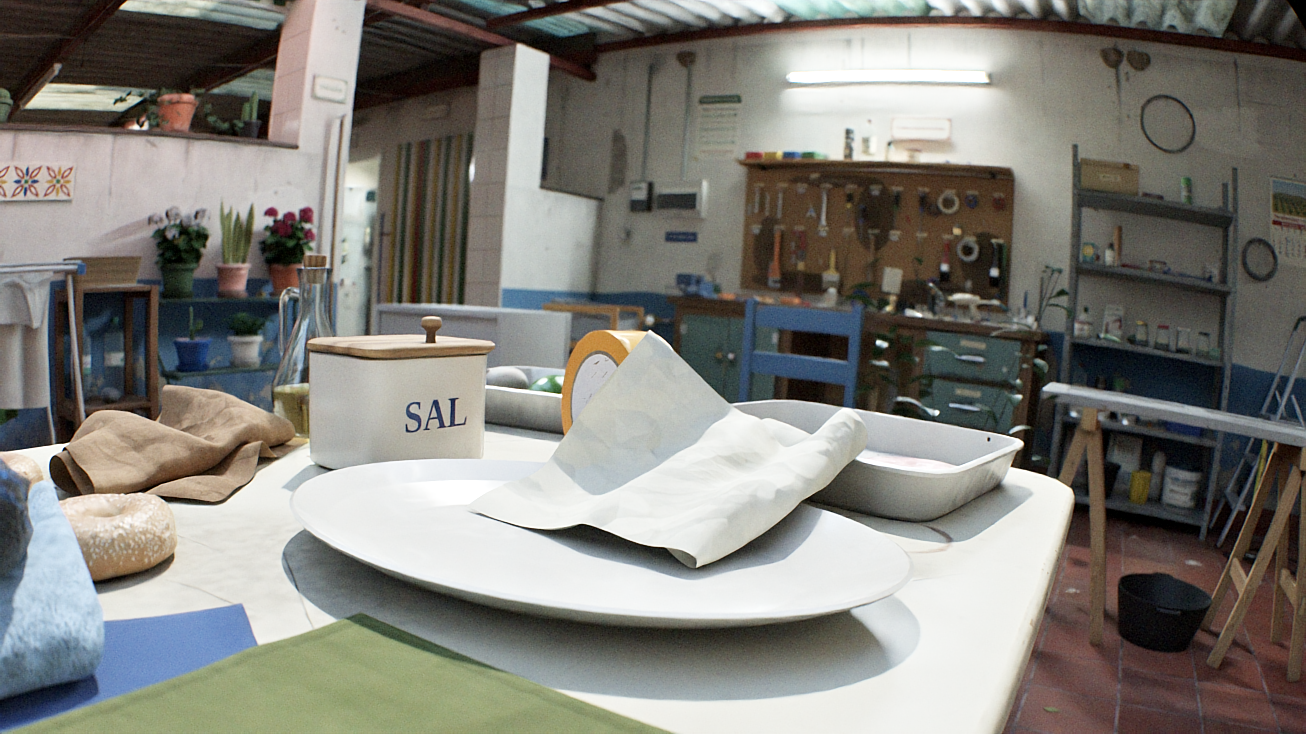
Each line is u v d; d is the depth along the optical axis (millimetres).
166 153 2801
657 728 247
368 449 533
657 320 5088
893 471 506
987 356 3437
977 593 387
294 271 3277
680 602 346
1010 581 407
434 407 568
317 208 3513
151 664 250
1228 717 1456
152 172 2769
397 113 6377
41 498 285
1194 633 1863
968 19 3647
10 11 3254
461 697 257
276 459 590
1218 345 3208
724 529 397
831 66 4244
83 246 2581
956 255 3995
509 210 4588
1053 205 3658
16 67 4316
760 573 389
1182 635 1844
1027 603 373
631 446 519
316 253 3562
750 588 368
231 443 533
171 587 323
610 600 344
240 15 4248
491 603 303
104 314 2726
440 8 4553
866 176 4219
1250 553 2849
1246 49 2746
